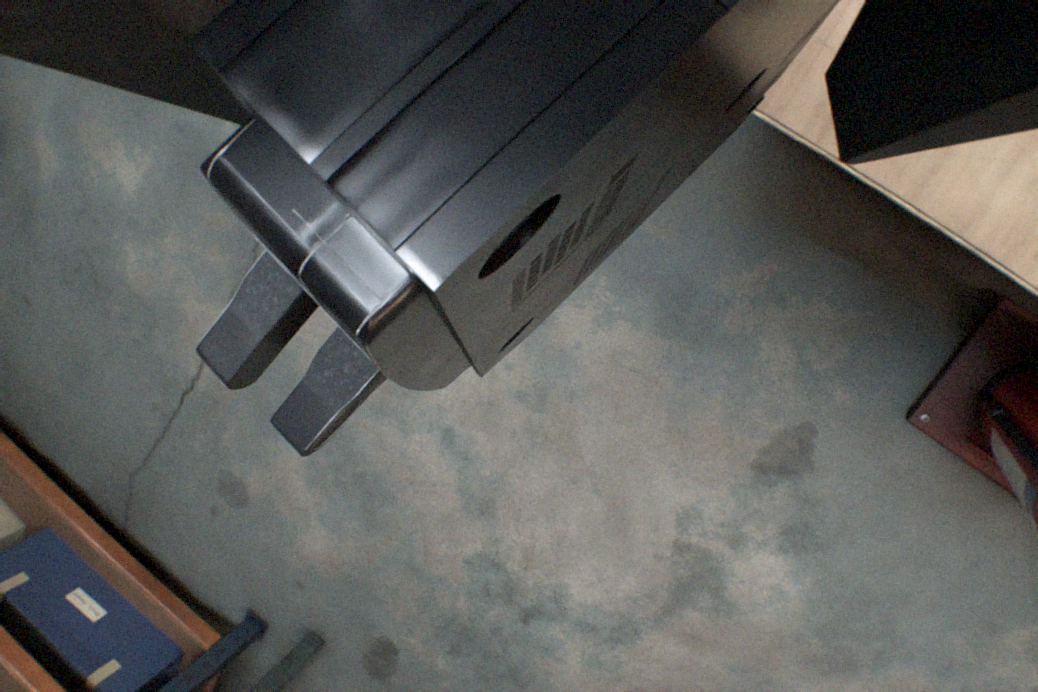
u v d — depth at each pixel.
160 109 1.384
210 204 1.390
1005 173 0.254
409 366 0.059
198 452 1.561
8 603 1.424
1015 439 0.750
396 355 0.050
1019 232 0.257
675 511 1.194
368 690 1.550
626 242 1.120
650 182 0.075
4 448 1.641
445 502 1.353
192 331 1.483
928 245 0.965
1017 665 1.043
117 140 1.444
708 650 1.232
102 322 1.582
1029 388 0.846
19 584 1.462
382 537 1.427
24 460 1.645
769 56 0.069
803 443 1.093
